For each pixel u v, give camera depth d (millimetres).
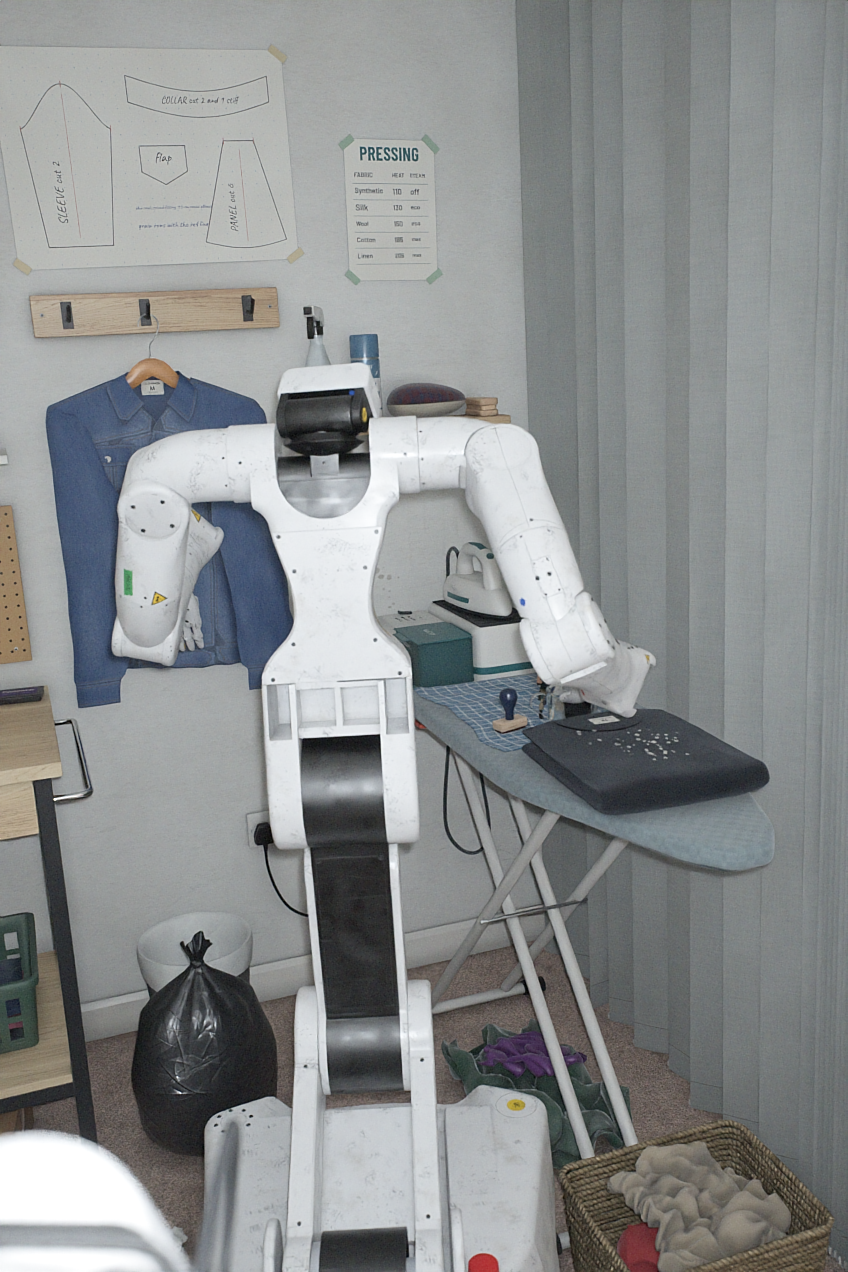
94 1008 2841
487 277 2805
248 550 2674
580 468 2508
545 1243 1709
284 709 1691
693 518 2149
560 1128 2328
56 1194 360
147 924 2855
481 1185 1735
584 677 1475
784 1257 1835
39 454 2559
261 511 1561
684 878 2414
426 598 2920
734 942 2218
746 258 1931
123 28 2447
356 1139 1736
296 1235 1537
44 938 2780
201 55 2504
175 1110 2336
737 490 2023
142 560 1622
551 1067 2376
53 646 2651
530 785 1898
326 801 1574
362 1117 1760
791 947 2085
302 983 3007
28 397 2529
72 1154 378
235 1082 2376
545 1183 1803
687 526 2241
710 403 2087
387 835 1601
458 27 2666
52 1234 332
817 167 1781
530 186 2626
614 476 2443
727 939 2224
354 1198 1673
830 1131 1991
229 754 2835
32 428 2544
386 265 2719
